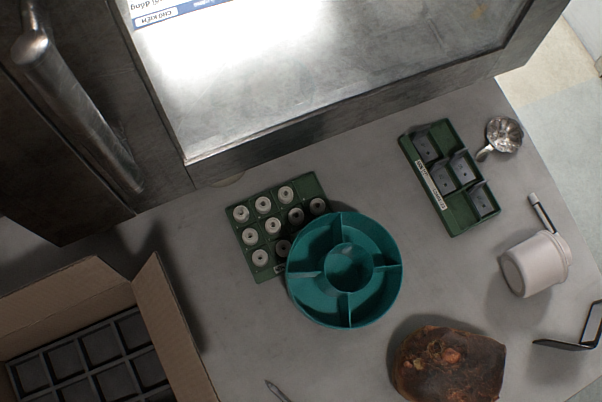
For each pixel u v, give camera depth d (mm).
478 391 670
